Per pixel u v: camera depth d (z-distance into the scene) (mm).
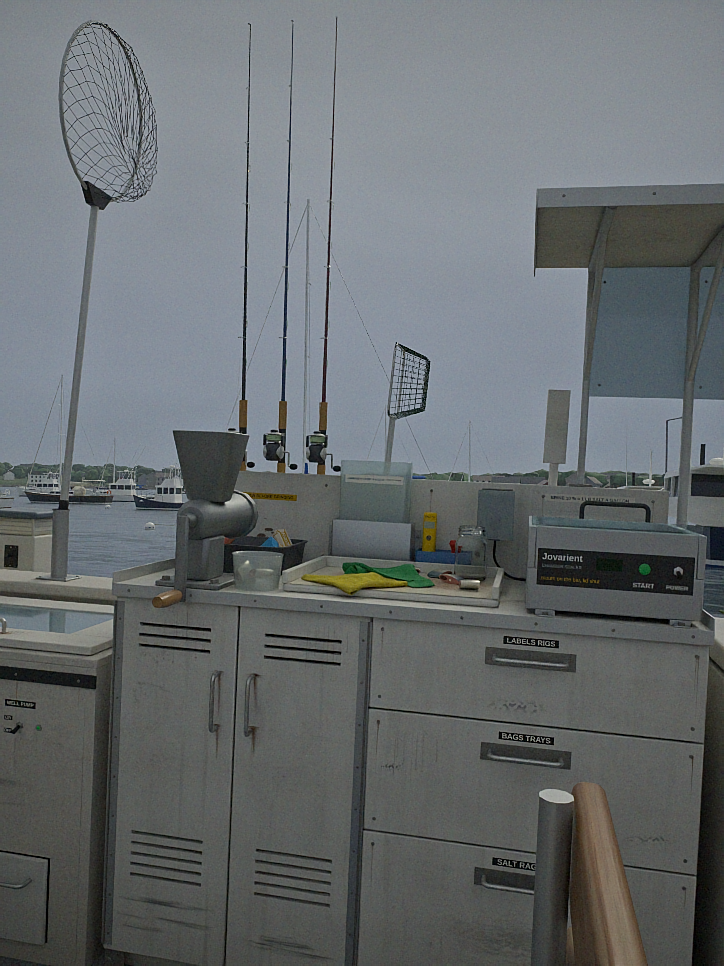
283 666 1694
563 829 486
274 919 1706
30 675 1811
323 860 1690
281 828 1700
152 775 1760
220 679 1723
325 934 1683
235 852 1722
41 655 1812
